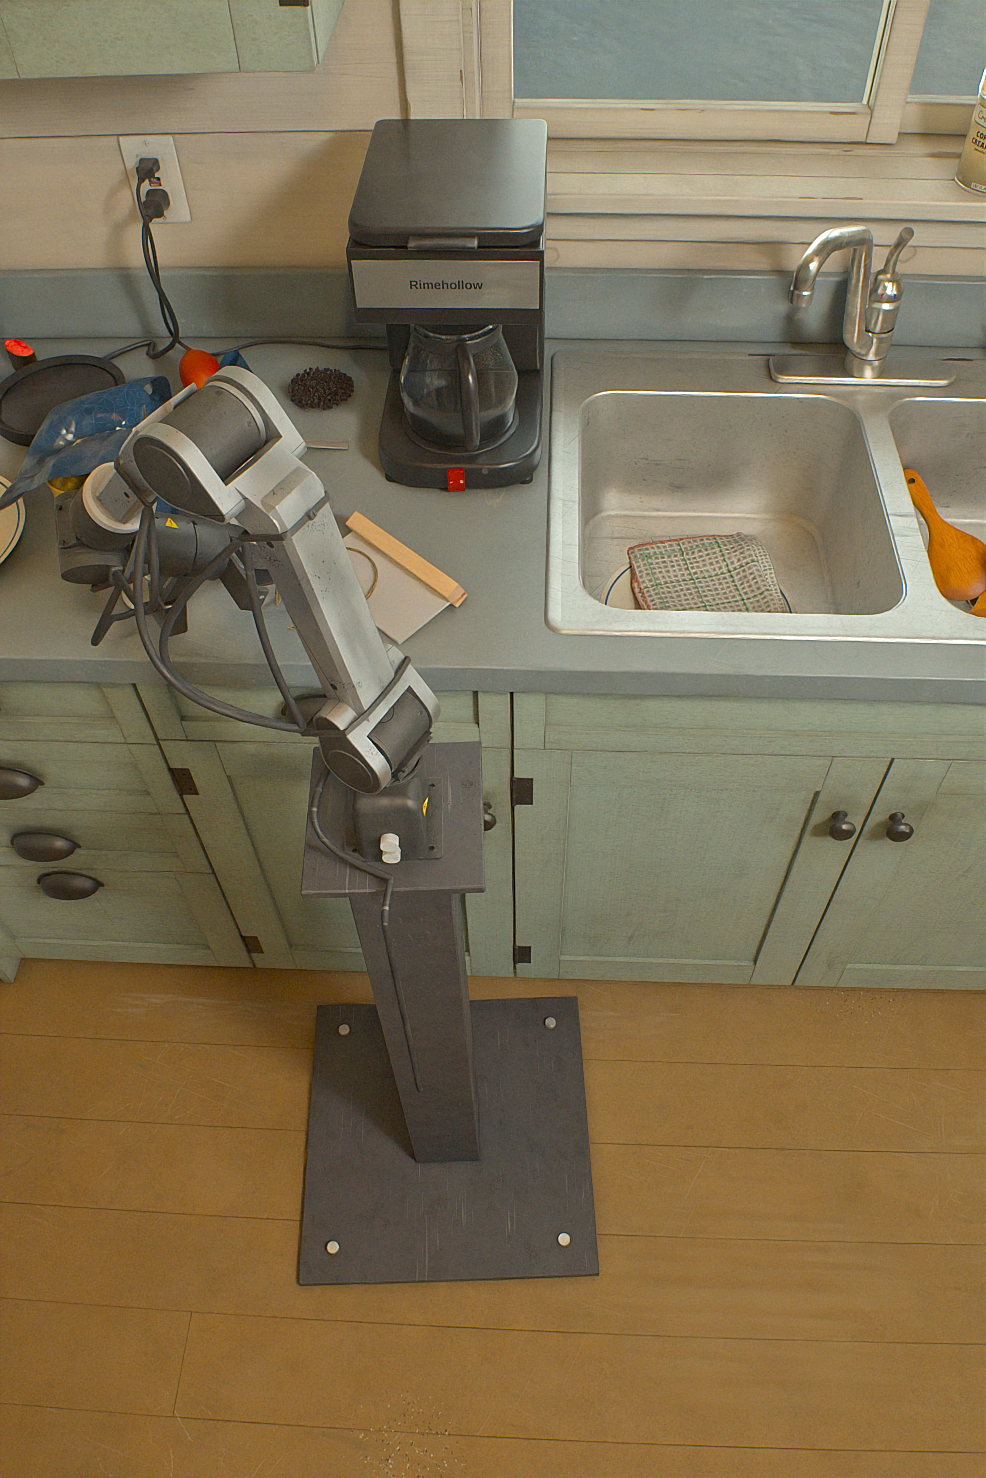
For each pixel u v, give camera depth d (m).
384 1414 1.512
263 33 0.960
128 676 1.190
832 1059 1.821
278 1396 1.528
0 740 1.356
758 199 1.316
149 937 1.777
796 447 1.494
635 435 1.493
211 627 1.195
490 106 1.371
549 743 1.307
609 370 1.475
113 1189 1.710
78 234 1.453
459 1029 1.308
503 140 1.196
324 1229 1.657
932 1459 1.461
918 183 1.333
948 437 1.469
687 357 1.491
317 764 1.066
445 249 1.073
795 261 1.439
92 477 0.871
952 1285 1.599
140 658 1.169
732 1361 1.546
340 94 1.299
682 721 1.275
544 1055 1.822
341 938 1.745
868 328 1.386
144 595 1.216
